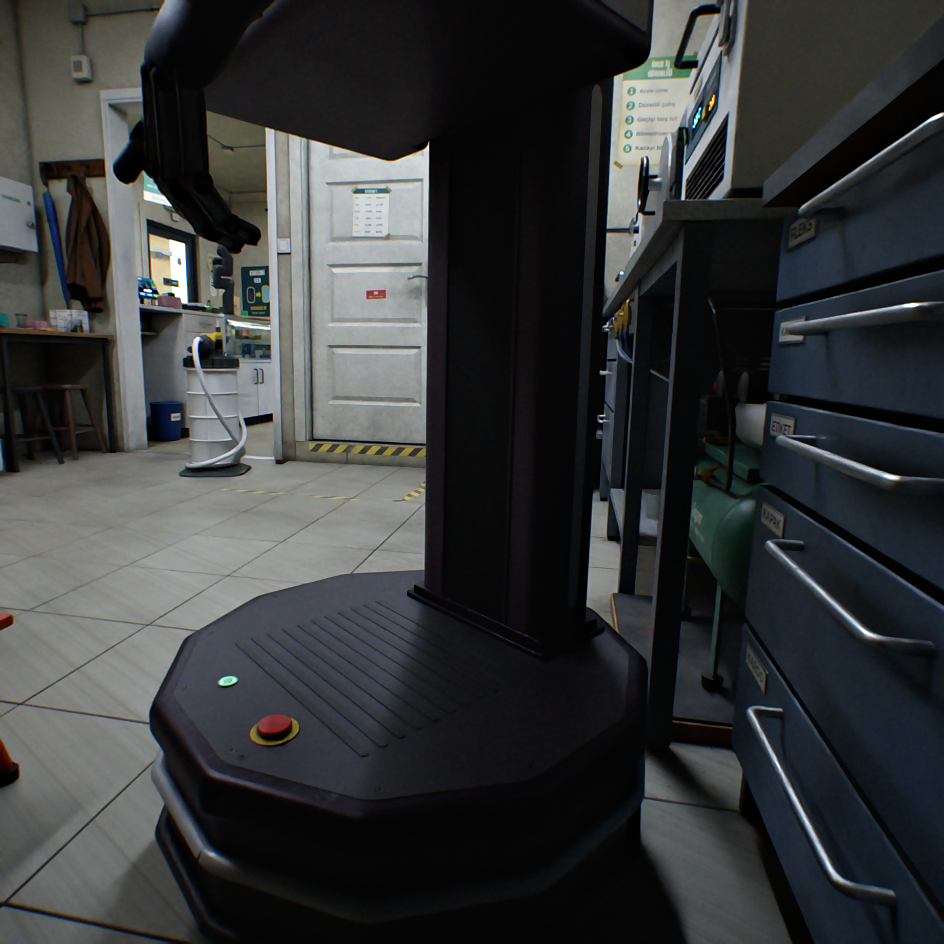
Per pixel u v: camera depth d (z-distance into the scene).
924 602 0.405
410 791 0.518
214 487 2.863
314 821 0.497
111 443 3.792
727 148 0.851
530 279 0.719
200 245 7.791
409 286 3.396
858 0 0.763
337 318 3.509
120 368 3.766
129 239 3.742
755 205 0.813
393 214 3.351
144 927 0.659
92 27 3.469
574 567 0.783
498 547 0.802
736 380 1.165
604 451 2.468
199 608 1.493
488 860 0.526
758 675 0.727
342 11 0.515
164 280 7.260
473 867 0.524
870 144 0.529
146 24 3.403
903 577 0.439
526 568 0.768
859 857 0.474
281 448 3.632
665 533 0.905
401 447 3.480
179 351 4.420
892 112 0.463
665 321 1.476
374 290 3.438
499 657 0.756
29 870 0.731
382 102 0.699
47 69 3.564
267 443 4.337
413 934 0.523
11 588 1.596
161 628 1.379
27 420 3.420
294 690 0.670
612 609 1.470
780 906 0.696
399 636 0.806
